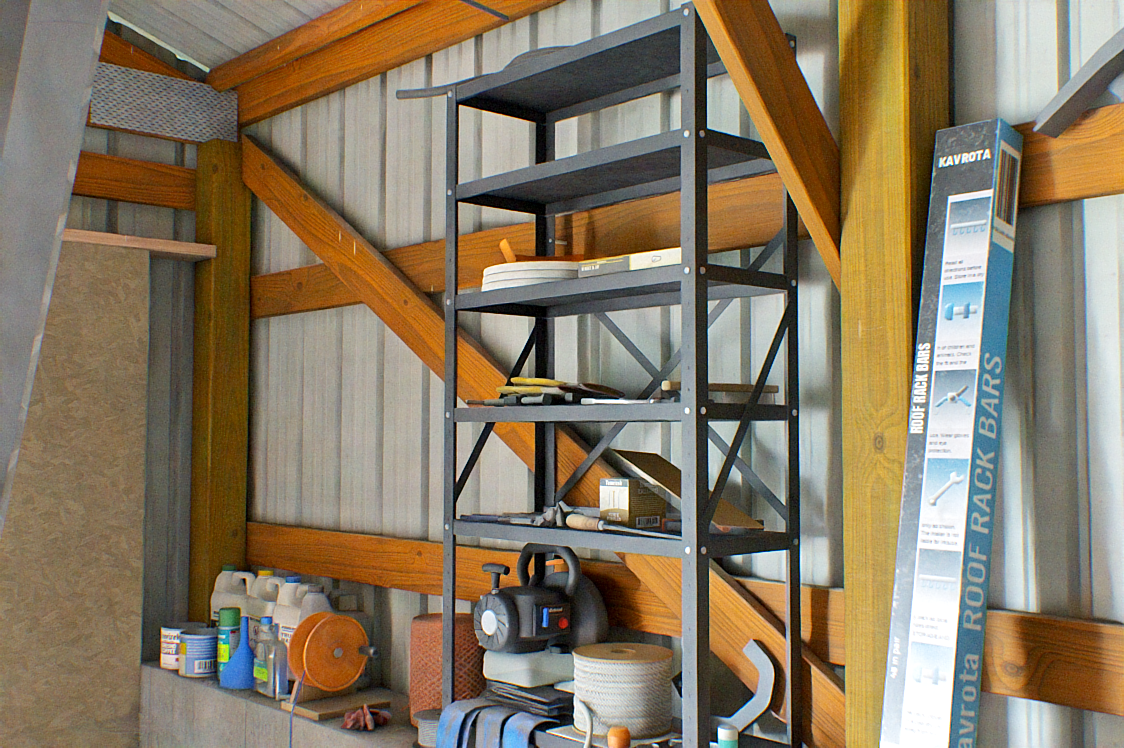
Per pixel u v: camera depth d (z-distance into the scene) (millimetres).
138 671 3733
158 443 4007
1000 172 1978
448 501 2624
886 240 2068
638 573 2615
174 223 4093
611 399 2365
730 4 1966
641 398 2617
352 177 3682
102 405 3689
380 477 3530
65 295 3627
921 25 2089
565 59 2399
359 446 3597
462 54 3291
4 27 436
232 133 4145
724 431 2550
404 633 3390
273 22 3751
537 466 2823
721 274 2169
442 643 2623
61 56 436
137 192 3952
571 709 2518
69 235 3638
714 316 2471
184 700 3508
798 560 2283
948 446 1913
